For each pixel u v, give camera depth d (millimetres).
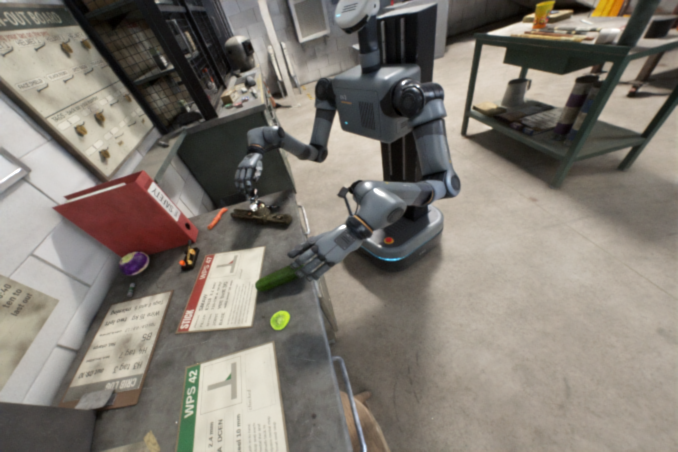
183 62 1382
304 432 461
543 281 1223
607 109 2033
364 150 2568
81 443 523
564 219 1431
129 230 883
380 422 1003
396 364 1132
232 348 615
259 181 1983
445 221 1642
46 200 807
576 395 915
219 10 2726
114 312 803
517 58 1584
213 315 697
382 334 1240
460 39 4494
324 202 2120
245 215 966
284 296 684
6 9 857
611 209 1401
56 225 812
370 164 2354
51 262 763
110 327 761
